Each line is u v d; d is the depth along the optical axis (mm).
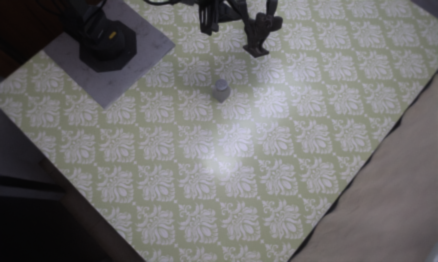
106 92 1010
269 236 898
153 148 971
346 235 683
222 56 1069
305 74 1052
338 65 1063
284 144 979
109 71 1032
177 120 999
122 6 1109
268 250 887
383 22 1117
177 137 983
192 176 947
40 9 1188
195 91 1029
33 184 1360
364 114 1012
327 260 679
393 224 539
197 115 1005
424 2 1204
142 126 992
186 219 910
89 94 1008
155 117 1001
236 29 1101
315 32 1101
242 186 939
